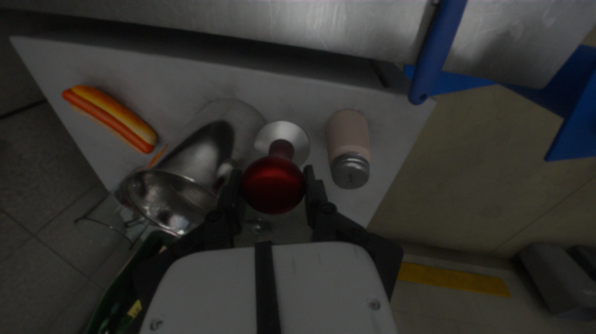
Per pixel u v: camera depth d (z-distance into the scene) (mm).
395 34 195
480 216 1561
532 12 171
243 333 72
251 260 96
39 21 328
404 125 281
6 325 350
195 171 183
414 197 1523
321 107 280
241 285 86
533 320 1468
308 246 103
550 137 1111
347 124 246
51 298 420
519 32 181
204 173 187
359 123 252
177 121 324
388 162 322
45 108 360
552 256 1558
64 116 346
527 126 1091
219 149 213
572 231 1540
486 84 981
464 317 1442
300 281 87
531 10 170
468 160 1271
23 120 333
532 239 1653
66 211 425
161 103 307
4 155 317
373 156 319
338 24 196
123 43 299
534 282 1609
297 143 212
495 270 1751
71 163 420
